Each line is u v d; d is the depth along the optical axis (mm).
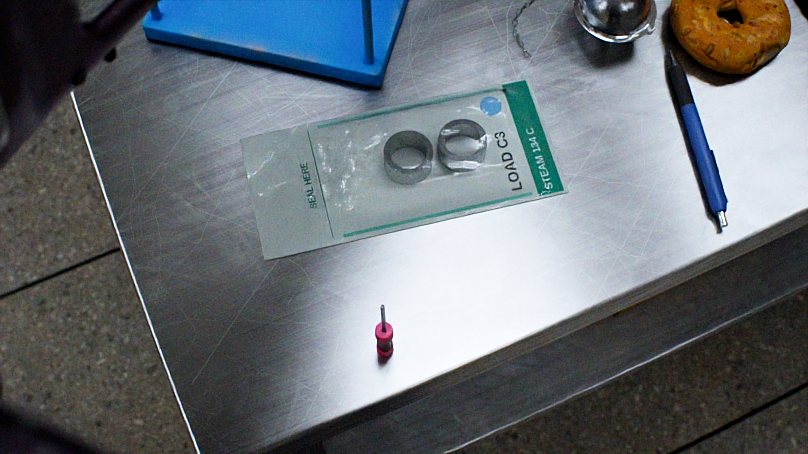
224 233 636
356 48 671
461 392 1269
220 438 585
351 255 632
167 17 680
